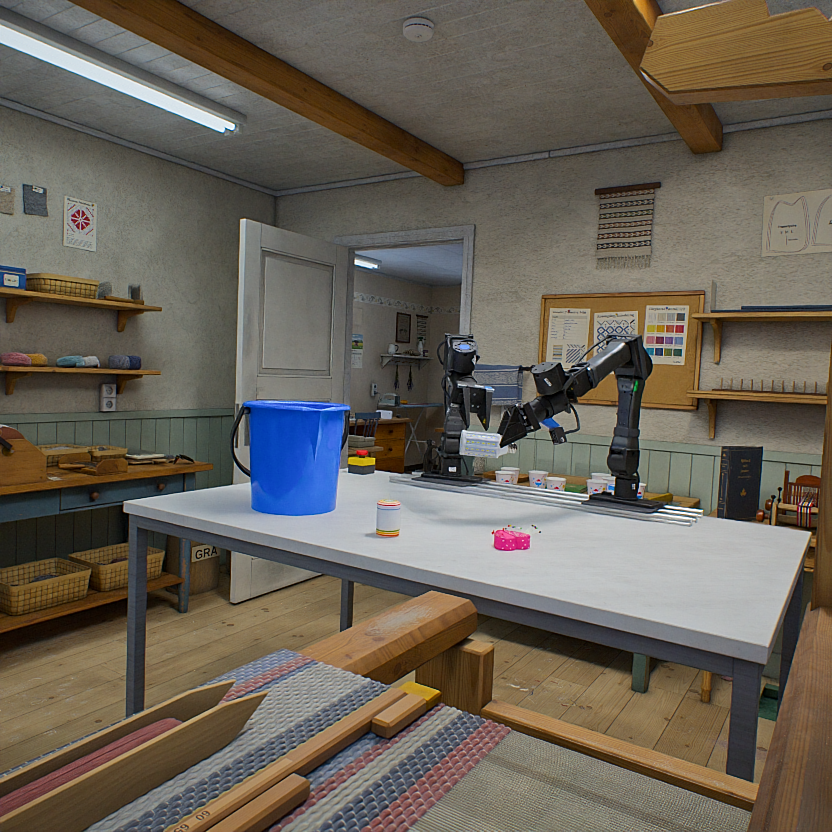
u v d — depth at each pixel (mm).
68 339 3422
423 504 1901
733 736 1004
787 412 2952
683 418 3184
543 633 3415
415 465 8971
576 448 3466
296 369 3901
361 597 3841
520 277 3606
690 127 2793
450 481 2158
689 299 3142
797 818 365
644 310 3252
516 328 3626
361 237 4147
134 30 2172
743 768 998
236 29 2365
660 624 1046
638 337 1824
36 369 3064
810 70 787
